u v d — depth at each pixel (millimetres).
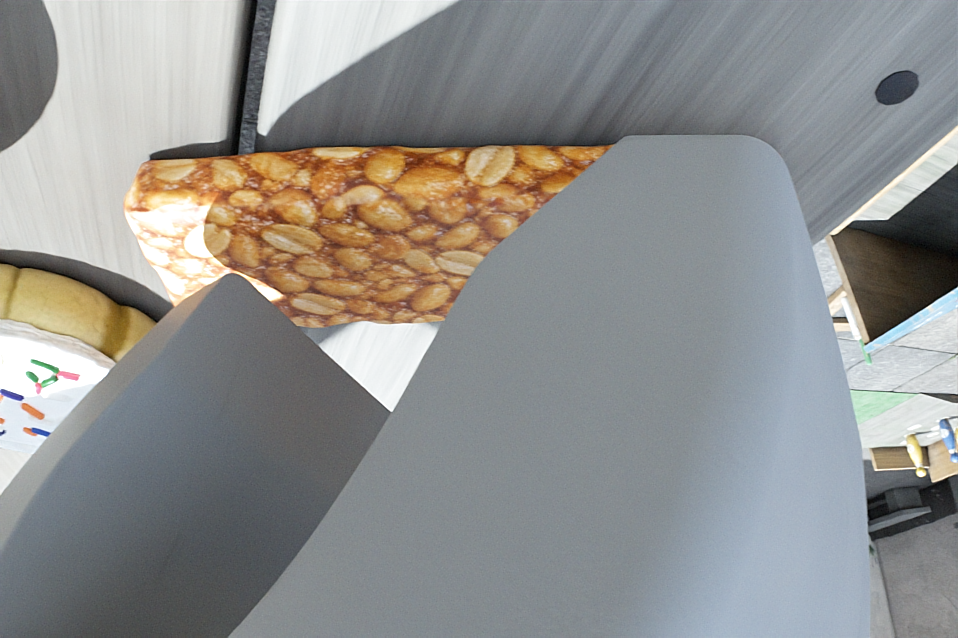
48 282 134
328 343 181
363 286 129
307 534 104
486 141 117
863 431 3076
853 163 127
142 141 108
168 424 87
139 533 82
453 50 98
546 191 110
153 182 106
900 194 1320
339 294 131
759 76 105
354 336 179
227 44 93
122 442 82
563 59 101
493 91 107
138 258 138
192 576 87
